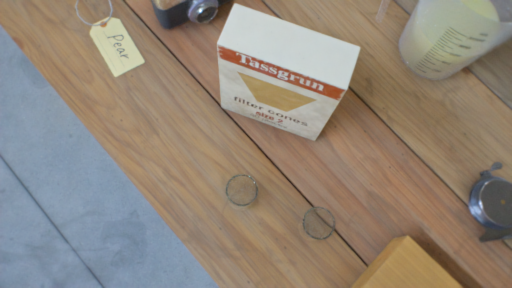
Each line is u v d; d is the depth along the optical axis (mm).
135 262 1265
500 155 571
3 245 1255
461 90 595
